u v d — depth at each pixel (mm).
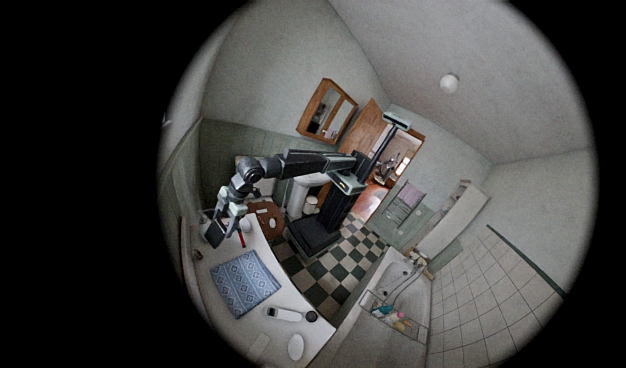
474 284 558
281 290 279
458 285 686
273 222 762
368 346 447
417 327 538
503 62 287
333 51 724
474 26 217
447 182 1747
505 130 733
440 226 1369
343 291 956
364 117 1467
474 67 469
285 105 783
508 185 885
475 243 896
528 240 384
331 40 623
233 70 278
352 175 1071
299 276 841
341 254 1403
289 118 897
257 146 766
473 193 1199
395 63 920
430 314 629
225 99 346
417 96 1342
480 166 1514
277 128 855
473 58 412
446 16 247
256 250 334
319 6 310
